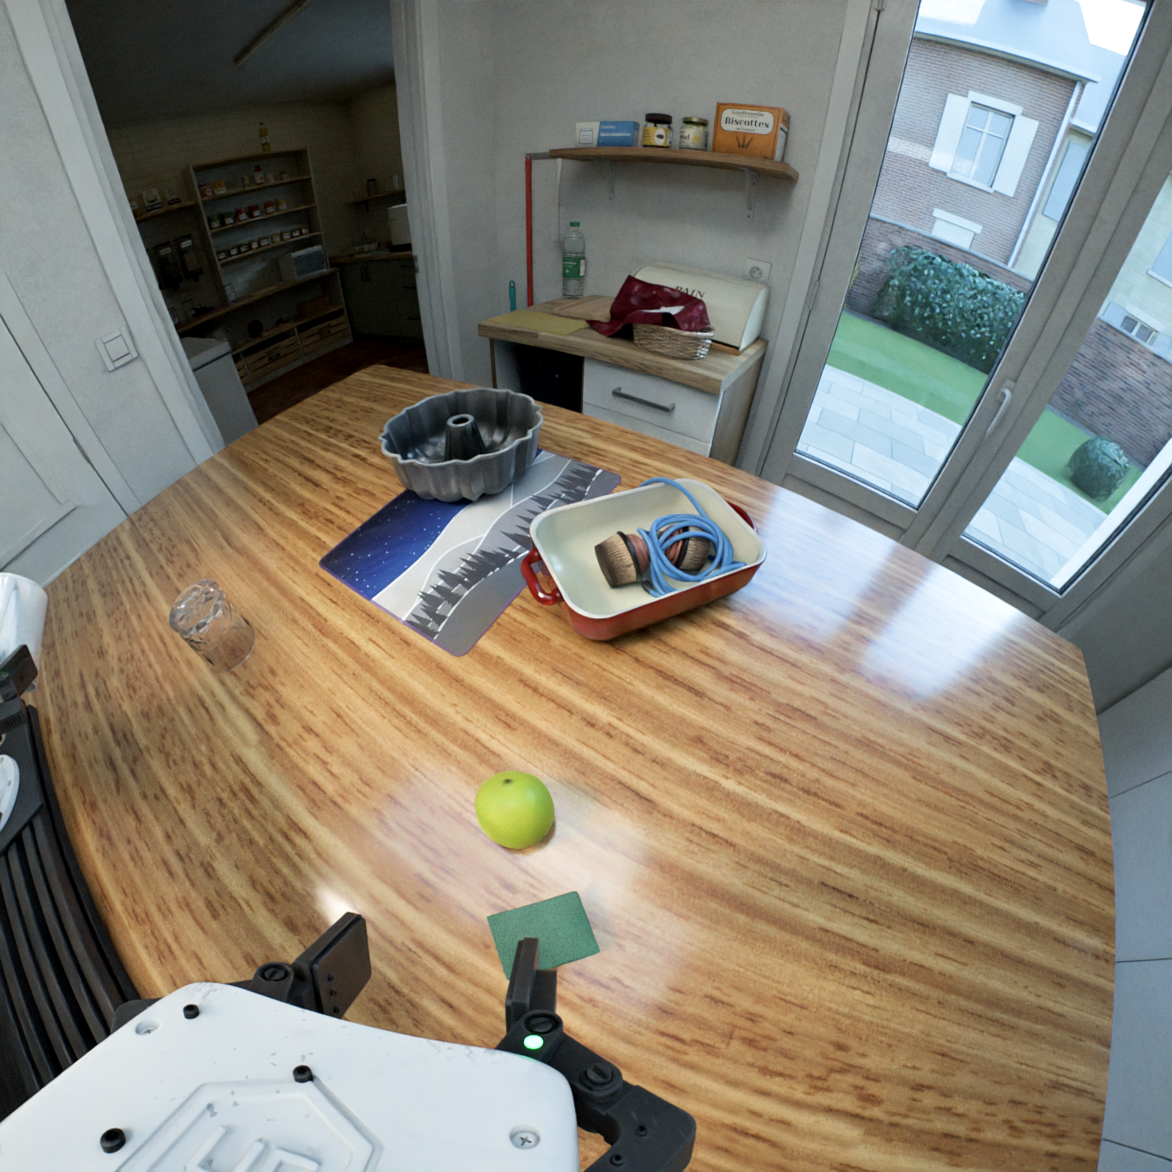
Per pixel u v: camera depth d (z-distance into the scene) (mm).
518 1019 88
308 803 355
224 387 1578
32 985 135
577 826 368
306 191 2540
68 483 567
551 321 1108
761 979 273
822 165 706
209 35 747
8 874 187
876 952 276
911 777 390
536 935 284
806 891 323
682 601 463
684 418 1017
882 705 451
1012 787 367
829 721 440
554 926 290
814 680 474
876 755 410
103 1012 150
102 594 500
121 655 431
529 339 1059
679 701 456
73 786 300
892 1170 137
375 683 450
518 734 425
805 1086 204
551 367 1184
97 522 664
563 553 561
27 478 475
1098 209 390
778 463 1423
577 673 474
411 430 691
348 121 2413
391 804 367
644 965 287
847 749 417
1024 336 691
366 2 911
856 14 389
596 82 778
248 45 954
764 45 540
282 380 3144
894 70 451
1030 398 772
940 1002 232
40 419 460
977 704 447
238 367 2812
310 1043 51
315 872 313
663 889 331
